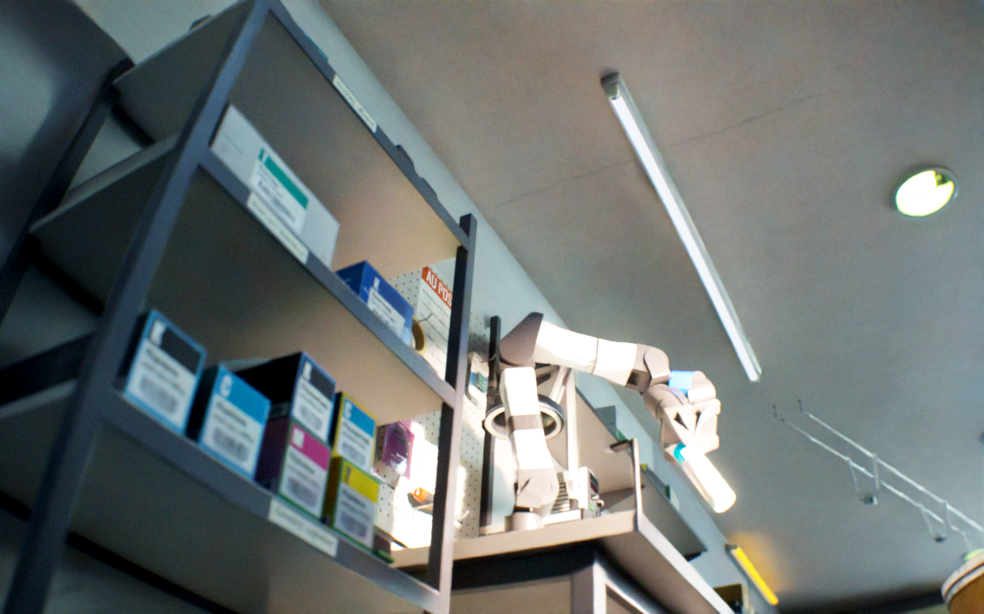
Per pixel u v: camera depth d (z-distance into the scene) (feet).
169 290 3.404
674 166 7.442
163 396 2.321
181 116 3.958
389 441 5.163
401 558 3.804
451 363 4.140
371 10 6.261
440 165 7.500
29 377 2.556
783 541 14.580
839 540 14.589
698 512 13.027
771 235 8.095
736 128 7.037
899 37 6.113
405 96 6.946
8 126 3.266
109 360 2.151
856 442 11.474
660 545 3.523
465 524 5.960
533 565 3.511
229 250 3.180
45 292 3.276
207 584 3.372
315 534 2.753
